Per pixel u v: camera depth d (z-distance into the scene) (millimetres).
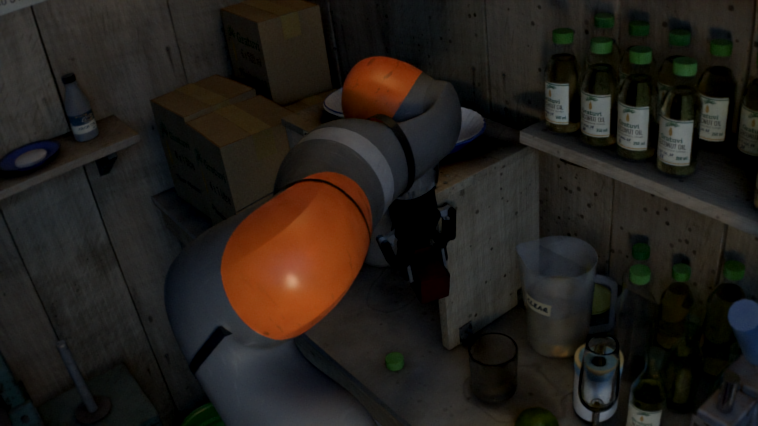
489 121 1358
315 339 1411
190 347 694
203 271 654
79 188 1891
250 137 1569
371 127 853
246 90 1819
